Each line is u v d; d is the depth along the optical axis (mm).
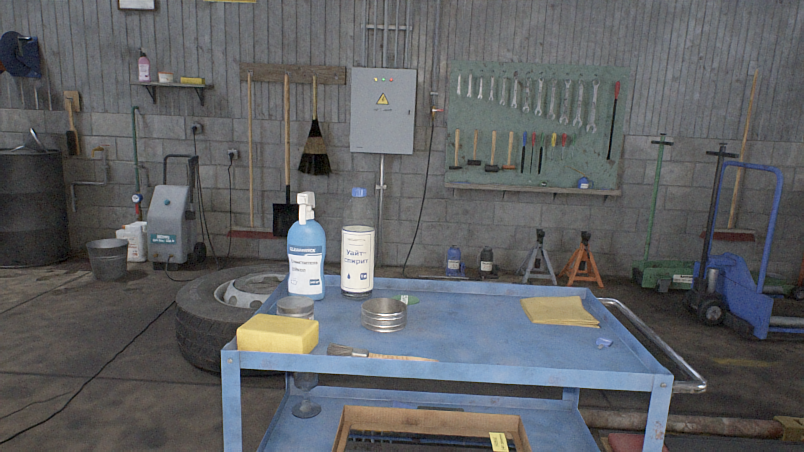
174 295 3496
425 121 4165
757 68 3978
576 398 1357
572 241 4312
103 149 4264
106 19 4091
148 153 4298
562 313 1195
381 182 4201
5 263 3903
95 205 4412
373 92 3963
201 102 4184
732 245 4267
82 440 1950
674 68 4009
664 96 4046
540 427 1302
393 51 4056
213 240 4435
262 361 893
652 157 4147
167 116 4229
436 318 1150
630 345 1033
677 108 4061
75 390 2288
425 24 4006
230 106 4200
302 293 1213
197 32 4091
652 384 874
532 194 4245
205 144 4265
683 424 2122
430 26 4015
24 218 3882
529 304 1238
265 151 4257
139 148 4292
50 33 4137
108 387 2323
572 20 3959
